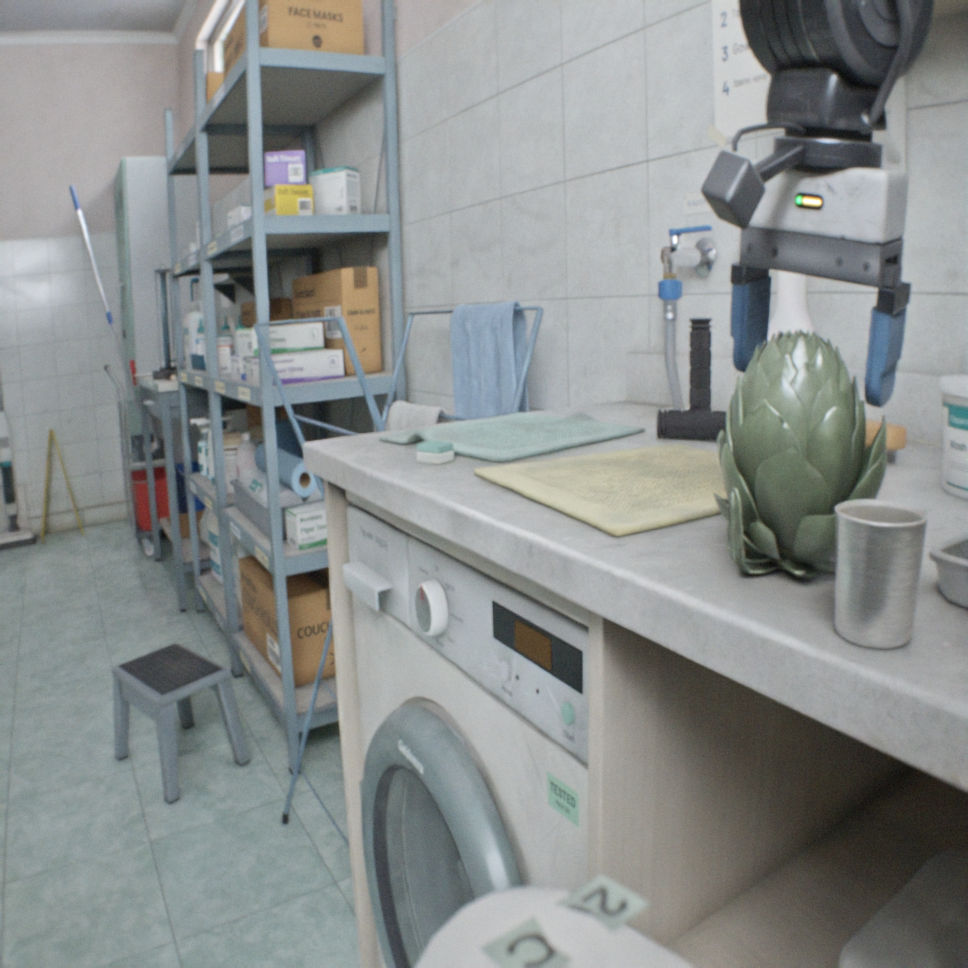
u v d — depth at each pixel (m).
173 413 3.434
